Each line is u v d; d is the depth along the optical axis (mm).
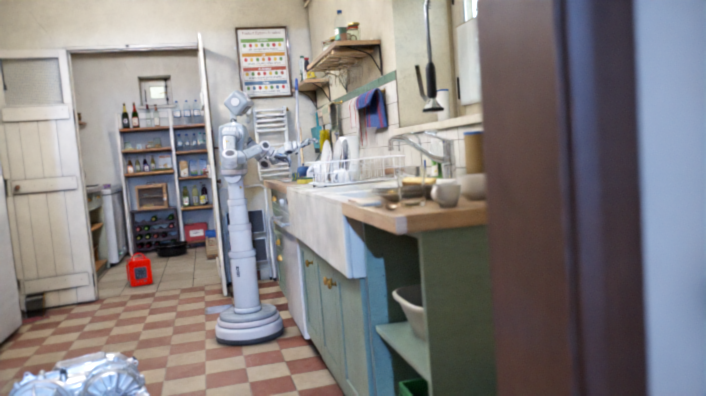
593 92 496
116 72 7283
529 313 590
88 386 2230
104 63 7243
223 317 3397
